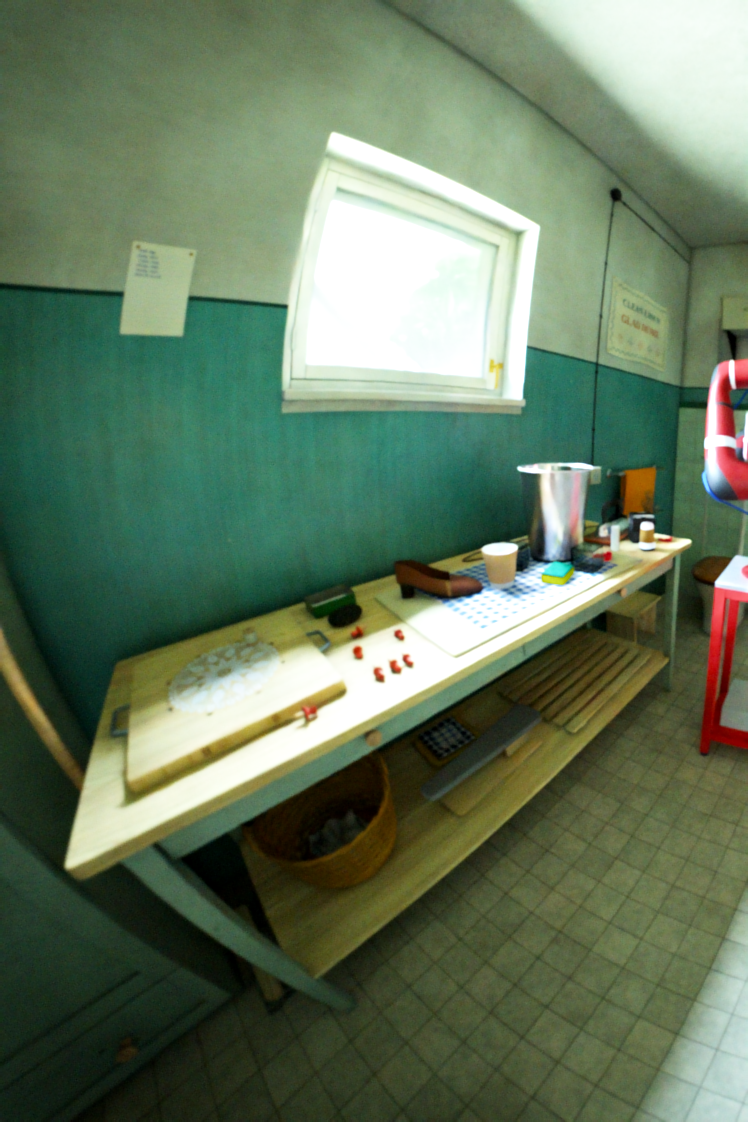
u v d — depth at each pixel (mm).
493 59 707
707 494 2751
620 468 2183
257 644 469
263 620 548
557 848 891
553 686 1424
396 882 498
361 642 632
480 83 759
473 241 1162
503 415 1357
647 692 1769
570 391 1688
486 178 977
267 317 524
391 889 475
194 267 308
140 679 221
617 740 1424
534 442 1537
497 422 1336
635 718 1573
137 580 293
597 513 2039
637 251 1931
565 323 1563
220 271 370
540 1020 365
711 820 1068
